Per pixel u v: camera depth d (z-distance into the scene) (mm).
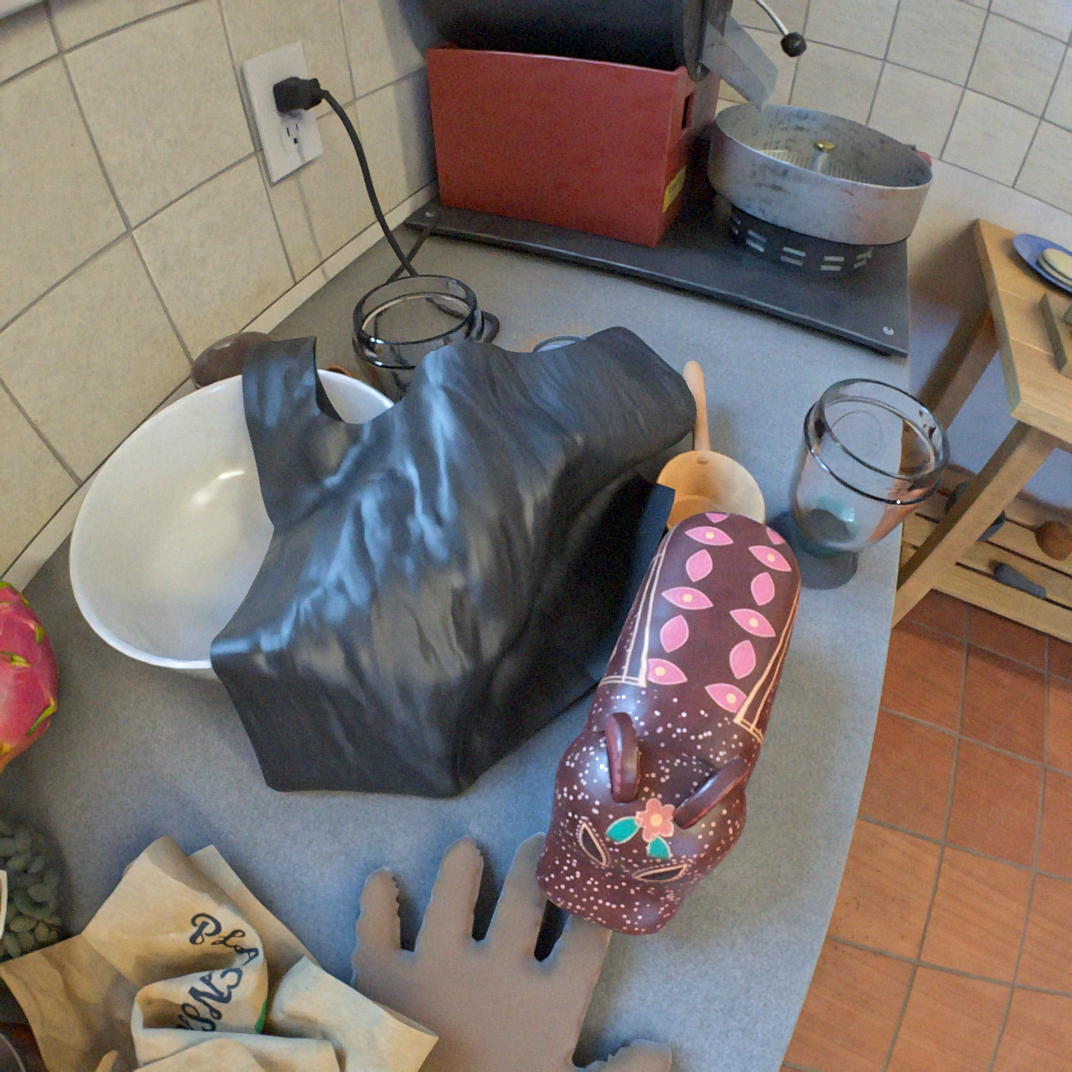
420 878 304
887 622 392
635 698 262
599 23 467
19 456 376
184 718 353
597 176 587
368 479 327
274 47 430
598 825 230
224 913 247
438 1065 231
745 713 259
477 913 294
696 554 308
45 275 344
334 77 511
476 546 308
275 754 307
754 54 552
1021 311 744
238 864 304
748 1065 242
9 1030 187
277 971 269
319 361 552
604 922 252
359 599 287
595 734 252
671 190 604
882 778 1125
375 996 250
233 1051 189
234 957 251
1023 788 1082
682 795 225
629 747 219
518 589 324
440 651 300
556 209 638
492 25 509
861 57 825
